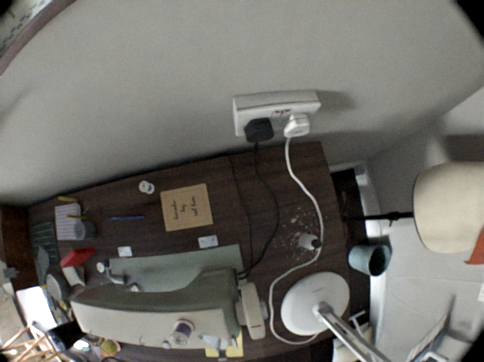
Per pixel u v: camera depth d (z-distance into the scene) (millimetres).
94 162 369
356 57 193
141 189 428
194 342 192
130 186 466
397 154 786
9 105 91
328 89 283
